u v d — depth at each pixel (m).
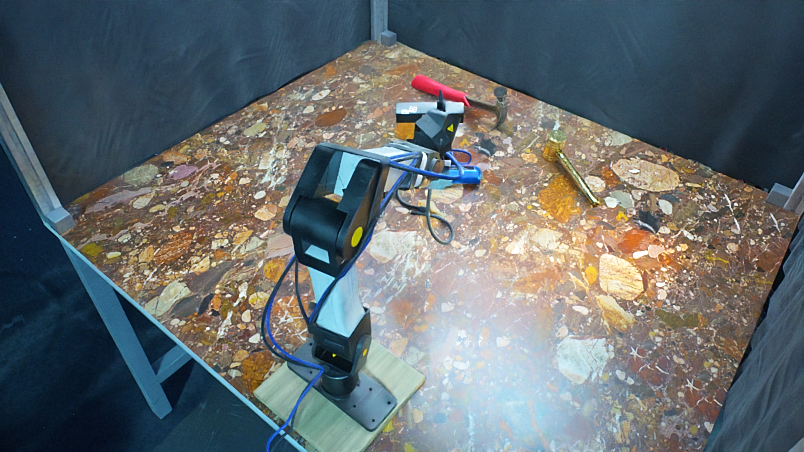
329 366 0.929
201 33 1.415
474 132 1.565
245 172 1.418
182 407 1.907
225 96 1.558
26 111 1.162
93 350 2.054
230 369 1.022
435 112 0.959
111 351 2.054
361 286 1.167
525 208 1.349
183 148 1.481
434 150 0.959
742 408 0.827
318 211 0.709
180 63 1.398
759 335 1.061
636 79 1.474
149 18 1.280
